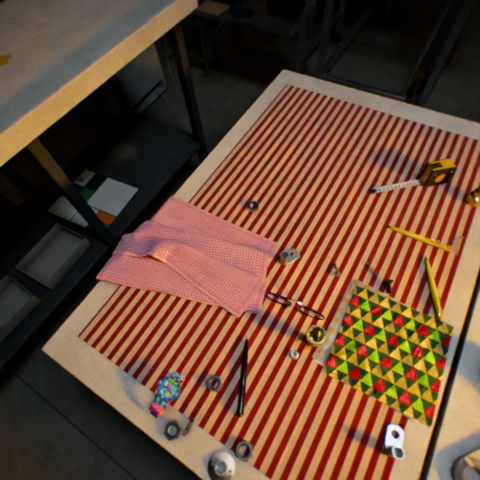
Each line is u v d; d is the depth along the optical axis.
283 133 0.902
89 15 1.154
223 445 0.540
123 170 1.616
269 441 0.537
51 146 2.232
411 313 0.622
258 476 0.515
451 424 0.531
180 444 0.546
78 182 1.598
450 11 2.703
